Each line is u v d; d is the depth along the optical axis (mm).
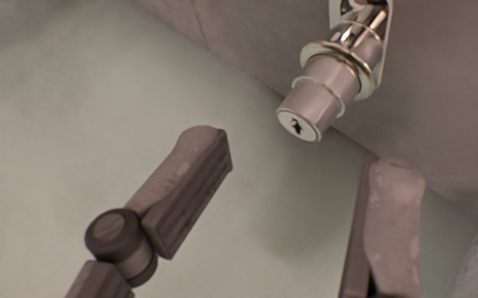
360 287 54
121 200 203
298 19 134
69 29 242
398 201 65
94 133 217
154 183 78
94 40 238
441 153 149
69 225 200
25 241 199
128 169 209
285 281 186
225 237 194
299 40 146
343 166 203
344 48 105
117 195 204
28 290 191
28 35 242
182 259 192
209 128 91
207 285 187
